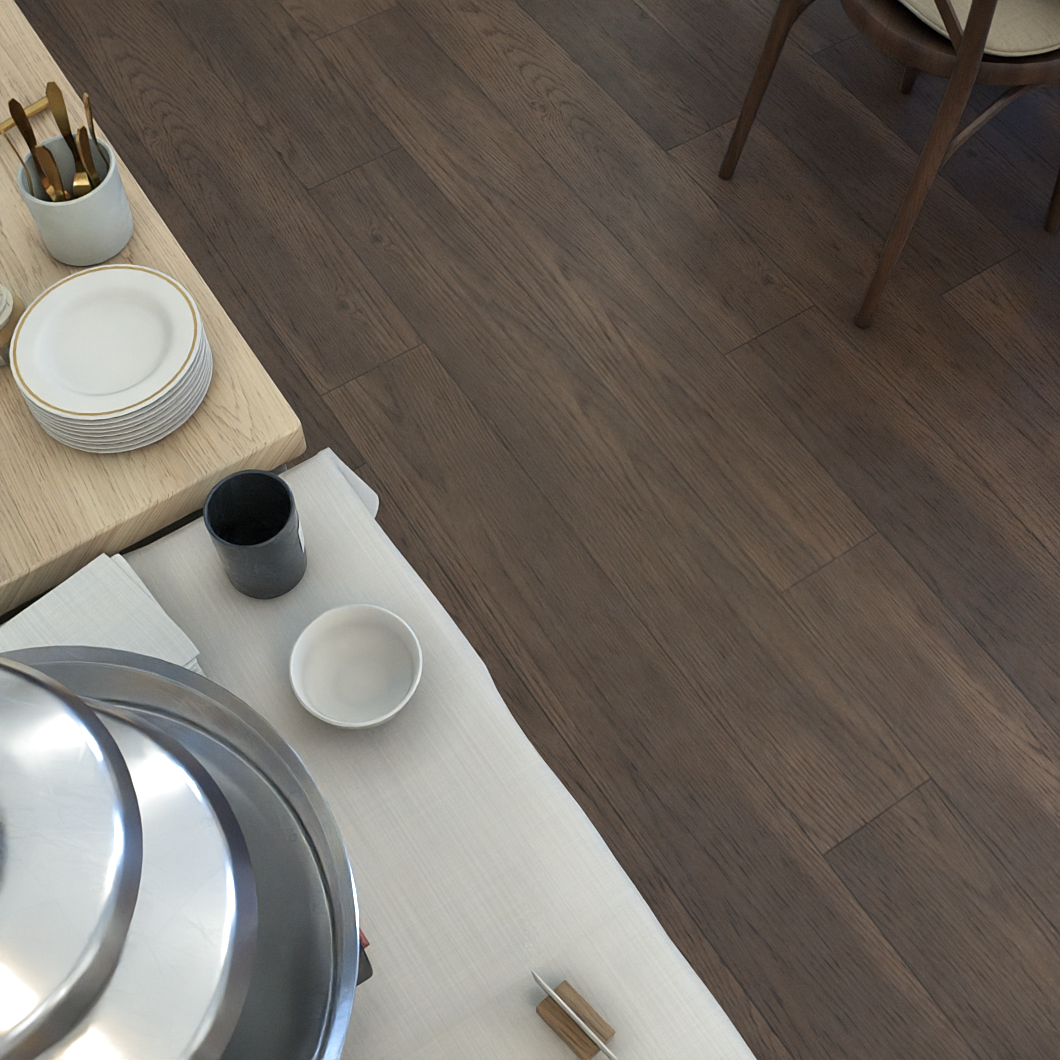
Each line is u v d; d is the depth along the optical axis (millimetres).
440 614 1080
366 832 989
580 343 2136
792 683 1855
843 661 1871
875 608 1912
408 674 1029
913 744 1812
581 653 1875
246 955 667
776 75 2442
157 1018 628
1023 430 2063
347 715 1020
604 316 2163
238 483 1042
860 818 1761
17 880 535
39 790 558
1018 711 1835
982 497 2003
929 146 1869
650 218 2266
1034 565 1947
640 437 2050
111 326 1116
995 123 2391
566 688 1850
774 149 2349
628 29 2499
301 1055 735
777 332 2150
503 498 1996
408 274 2203
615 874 977
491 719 1034
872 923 1693
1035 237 2258
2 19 1382
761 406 2080
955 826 1755
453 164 2324
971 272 2217
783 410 2077
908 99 2417
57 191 1136
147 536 1120
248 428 1128
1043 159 2349
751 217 2270
